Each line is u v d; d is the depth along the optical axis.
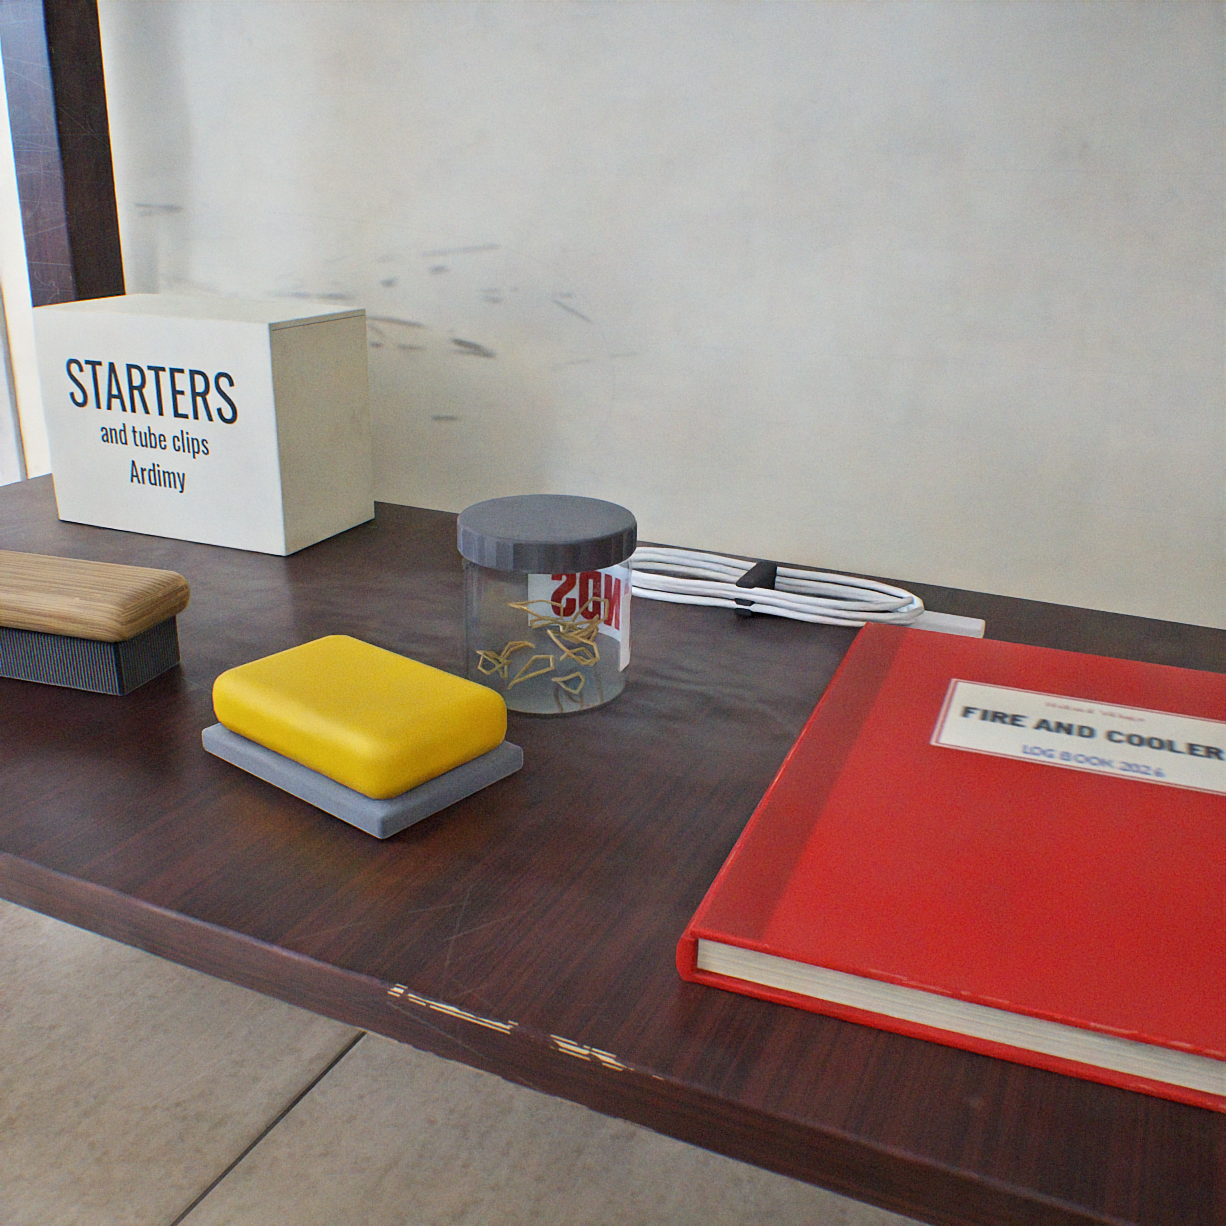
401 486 0.768
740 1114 0.266
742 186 0.622
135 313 0.616
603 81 0.635
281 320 0.595
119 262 0.761
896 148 0.585
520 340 0.702
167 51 0.741
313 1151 0.493
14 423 0.890
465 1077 0.536
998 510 0.619
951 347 0.604
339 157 0.714
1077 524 0.605
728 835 0.374
